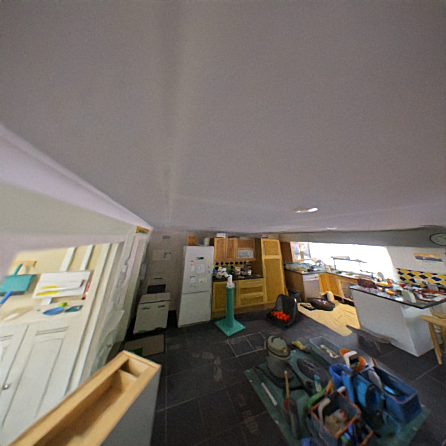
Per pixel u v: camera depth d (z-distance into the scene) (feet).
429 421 3.914
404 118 0.654
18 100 0.618
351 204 2.212
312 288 11.662
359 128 0.720
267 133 0.771
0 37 0.419
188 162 1.096
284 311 8.922
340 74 0.488
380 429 3.685
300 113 0.644
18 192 1.182
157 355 5.826
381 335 7.181
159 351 6.013
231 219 4.415
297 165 1.095
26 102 0.627
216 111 0.645
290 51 0.432
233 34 0.400
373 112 0.628
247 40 0.411
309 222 4.622
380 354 6.199
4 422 2.700
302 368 5.353
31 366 3.009
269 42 0.414
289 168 1.145
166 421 3.760
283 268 13.569
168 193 1.906
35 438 1.992
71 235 1.847
